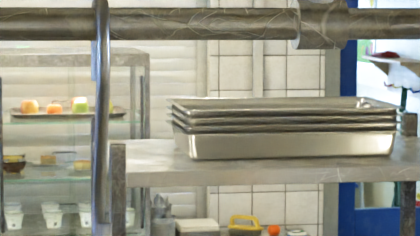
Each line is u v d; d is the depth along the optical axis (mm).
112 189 2589
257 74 5256
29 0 5189
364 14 438
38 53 4539
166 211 5109
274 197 5369
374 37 441
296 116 2781
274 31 432
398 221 5634
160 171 2607
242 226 5242
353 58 5516
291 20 432
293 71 5325
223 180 2631
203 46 5323
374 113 2825
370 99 3056
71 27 419
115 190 2591
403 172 2699
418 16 440
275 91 5320
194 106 3050
